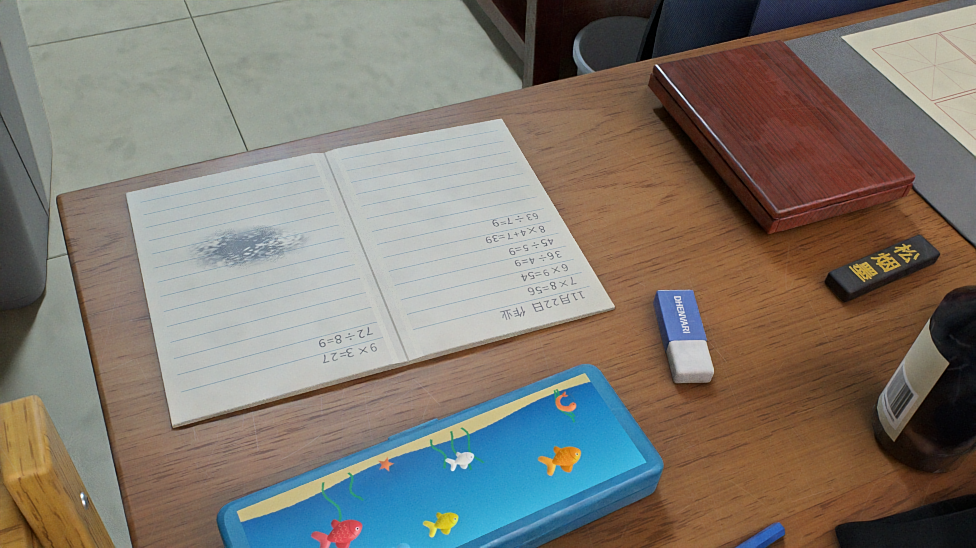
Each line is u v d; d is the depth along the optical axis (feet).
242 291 1.851
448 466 1.540
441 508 1.490
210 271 1.881
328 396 1.718
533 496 1.514
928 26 2.632
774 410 1.760
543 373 1.782
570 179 2.143
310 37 6.595
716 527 1.595
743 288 1.957
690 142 2.256
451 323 1.828
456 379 1.760
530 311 1.865
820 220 2.098
